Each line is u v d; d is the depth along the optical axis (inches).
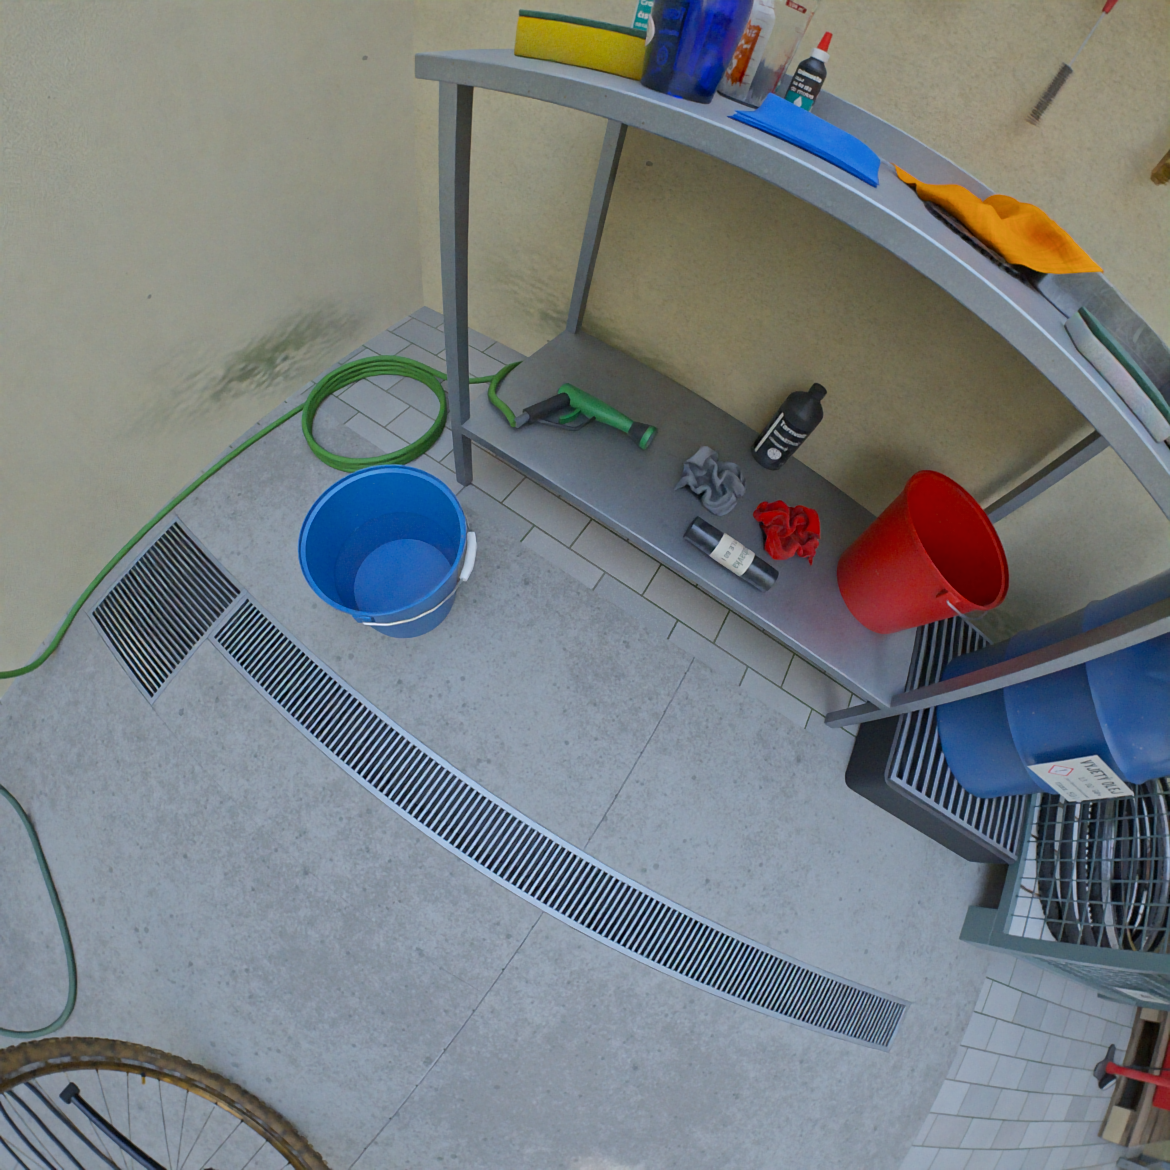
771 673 39.69
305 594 34.58
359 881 26.40
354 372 44.40
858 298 27.49
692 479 34.64
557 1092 21.54
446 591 30.23
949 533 31.07
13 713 22.95
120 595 30.98
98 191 14.78
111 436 26.26
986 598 26.28
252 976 21.19
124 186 16.08
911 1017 26.31
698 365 40.48
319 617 34.05
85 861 20.65
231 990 20.19
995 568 27.07
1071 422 22.84
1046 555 31.13
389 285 45.55
